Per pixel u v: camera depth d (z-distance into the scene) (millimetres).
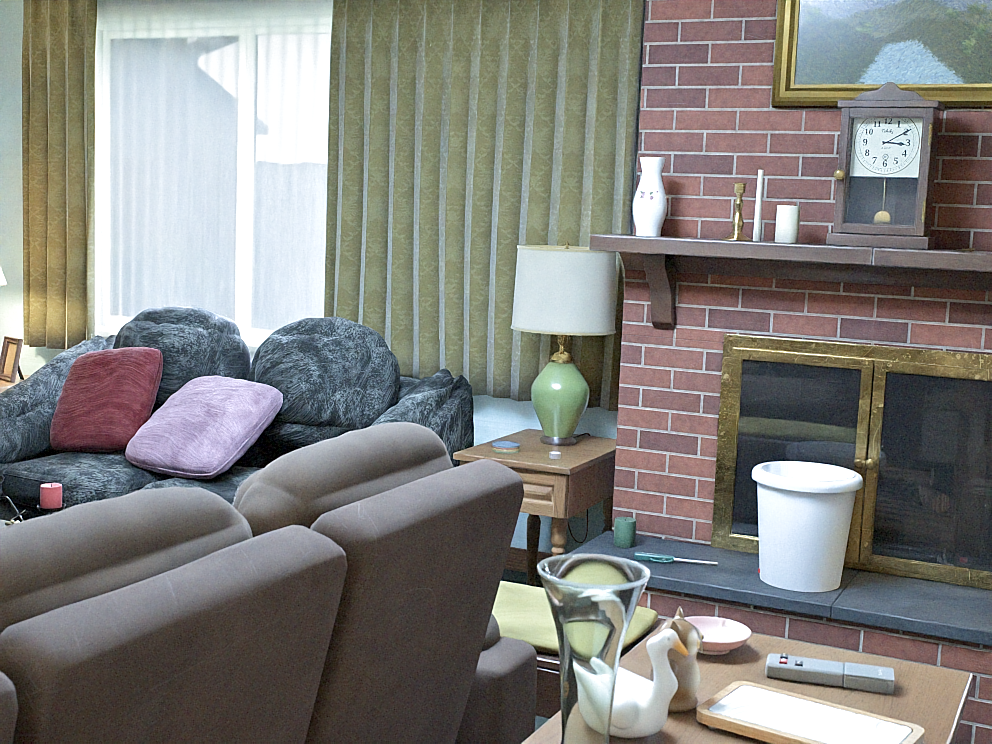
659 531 4155
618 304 4498
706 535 4086
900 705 1695
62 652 1228
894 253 3559
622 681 1566
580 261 4163
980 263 3464
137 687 1312
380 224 4930
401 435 2052
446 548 1917
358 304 5035
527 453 4184
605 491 4319
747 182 3980
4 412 4606
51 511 3205
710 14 3980
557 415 4306
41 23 5578
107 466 4399
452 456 4243
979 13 3633
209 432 4242
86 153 5516
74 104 5522
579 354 4592
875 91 3607
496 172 4693
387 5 4829
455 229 4782
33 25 5568
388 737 1955
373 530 1732
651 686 1571
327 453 1882
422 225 4820
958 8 3656
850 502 3617
